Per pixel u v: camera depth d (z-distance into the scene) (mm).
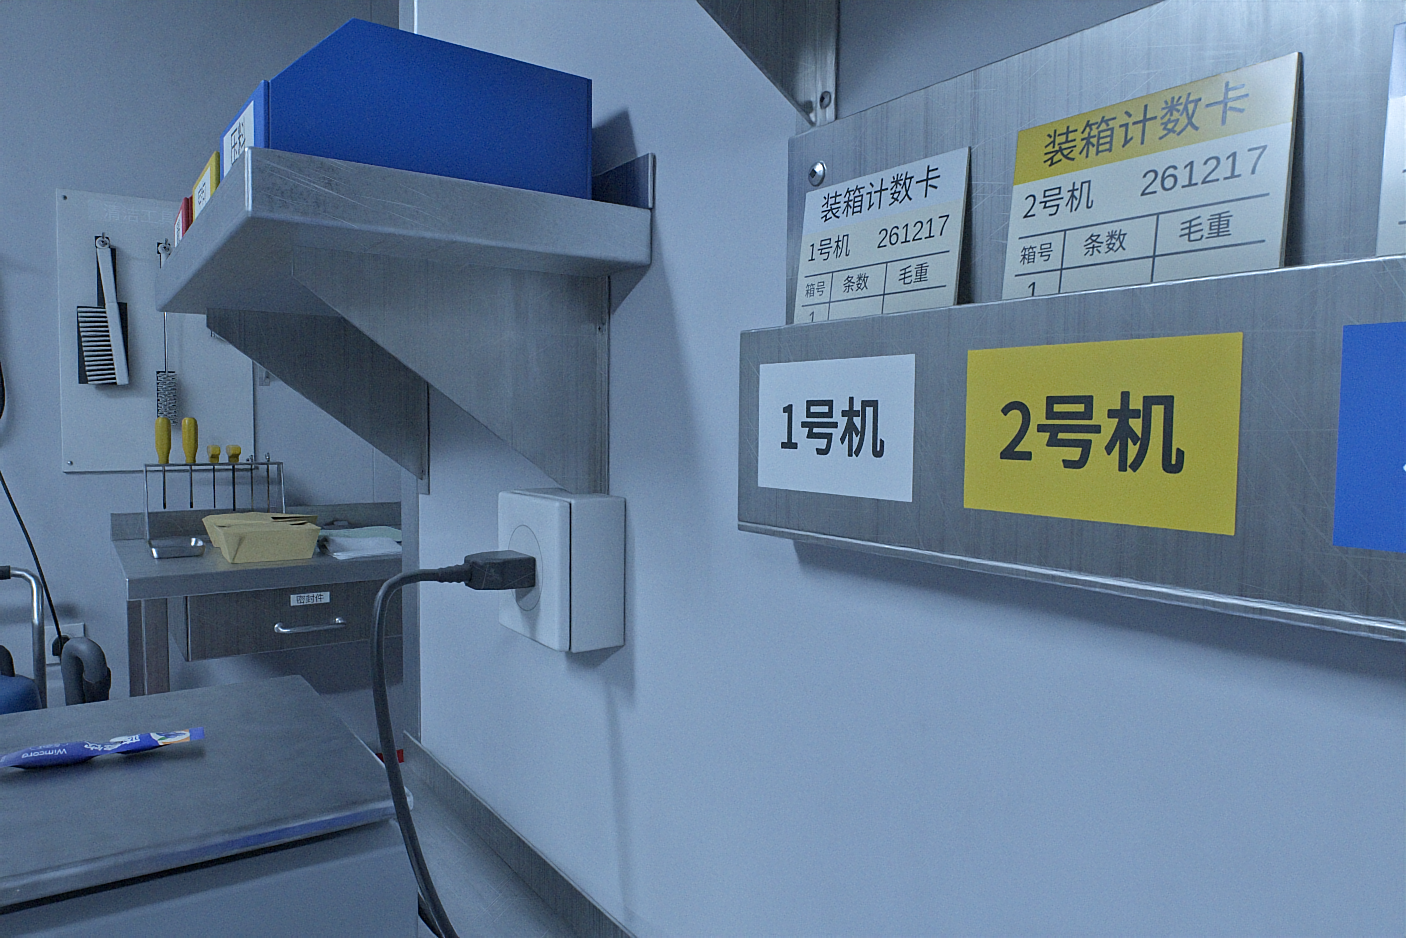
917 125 341
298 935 492
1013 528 282
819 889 402
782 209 411
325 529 2225
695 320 469
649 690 514
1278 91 237
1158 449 243
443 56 459
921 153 340
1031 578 277
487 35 680
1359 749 232
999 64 311
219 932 469
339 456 2352
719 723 460
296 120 420
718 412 454
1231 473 228
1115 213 272
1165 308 241
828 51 380
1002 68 310
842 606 386
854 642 381
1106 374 255
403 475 865
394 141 447
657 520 503
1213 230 248
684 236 475
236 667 2239
